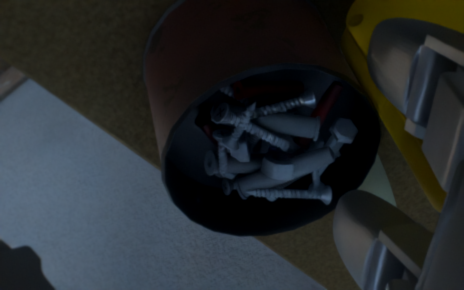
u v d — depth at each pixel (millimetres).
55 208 916
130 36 291
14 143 1089
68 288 805
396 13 281
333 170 301
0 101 1206
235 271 672
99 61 294
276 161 265
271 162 263
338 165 300
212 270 690
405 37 179
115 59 296
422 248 187
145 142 329
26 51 282
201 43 258
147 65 290
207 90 237
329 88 269
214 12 269
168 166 276
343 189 292
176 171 284
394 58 181
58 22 278
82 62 292
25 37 278
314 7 304
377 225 199
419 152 237
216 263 692
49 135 1039
